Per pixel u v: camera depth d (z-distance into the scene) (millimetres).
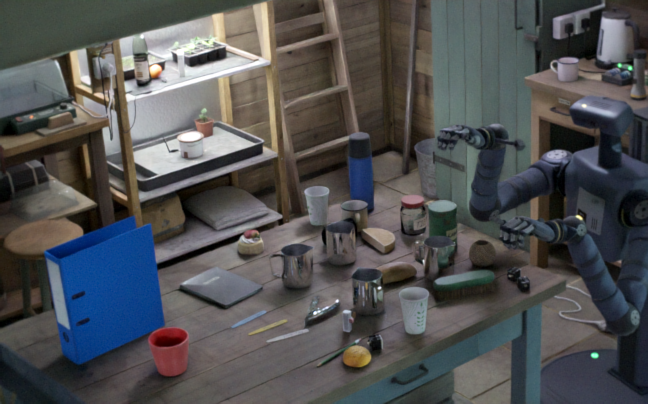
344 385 3140
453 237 3768
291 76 6210
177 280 3729
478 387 4554
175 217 5632
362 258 3793
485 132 3396
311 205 4002
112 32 470
